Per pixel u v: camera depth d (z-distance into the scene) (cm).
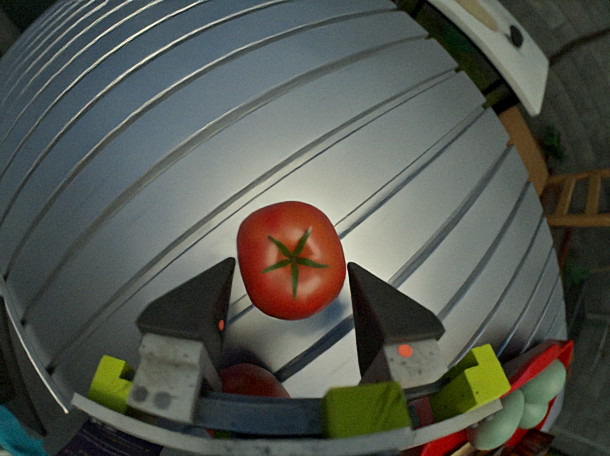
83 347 12.5
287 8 17.6
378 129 17.5
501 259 18.6
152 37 15.4
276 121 16.3
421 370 6.3
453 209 17.9
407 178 18.8
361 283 10.6
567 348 14.8
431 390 7.1
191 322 7.1
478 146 19.3
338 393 5.3
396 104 19.4
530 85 34.8
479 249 18.1
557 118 91.1
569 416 58.2
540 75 38.5
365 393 5.3
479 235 18.3
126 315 13.6
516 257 19.1
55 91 13.3
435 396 7.2
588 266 108.2
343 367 15.5
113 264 13.8
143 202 14.5
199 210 15.0
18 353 9.5
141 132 14.8
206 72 16.6
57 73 13.4
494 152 19.7
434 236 18.7
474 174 18.8
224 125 16.9
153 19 15.5
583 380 70.3
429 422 11.5
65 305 12.6
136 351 13.4
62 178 13.3
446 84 19.5
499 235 19.6
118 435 10.9
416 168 19.0
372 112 18.9
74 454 5.7
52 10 12.4
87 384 12.1
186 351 6.5
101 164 14.1
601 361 61.4
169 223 14.7
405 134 17.8
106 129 14.3
